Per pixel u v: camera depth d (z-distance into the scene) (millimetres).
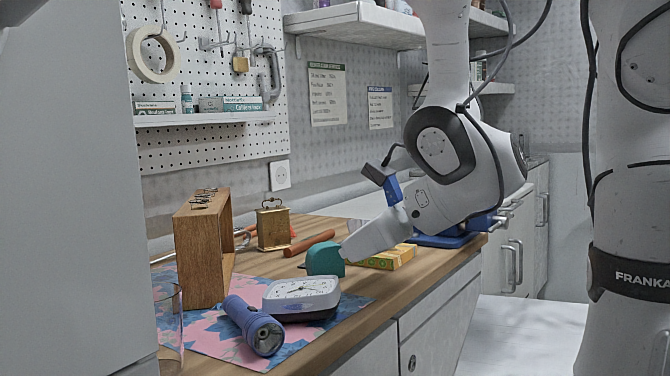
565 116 2502
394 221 773
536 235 2398
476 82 2099
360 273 915
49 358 343
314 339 656
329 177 1672
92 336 368
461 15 701
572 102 2476
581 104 2456
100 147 366
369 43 1766
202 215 754
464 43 744
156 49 1071
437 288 970
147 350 407
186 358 625
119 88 376
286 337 665
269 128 1379
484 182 695
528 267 1854
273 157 1434
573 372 537
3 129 314
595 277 496
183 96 1070
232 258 1007
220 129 1230
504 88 2440
